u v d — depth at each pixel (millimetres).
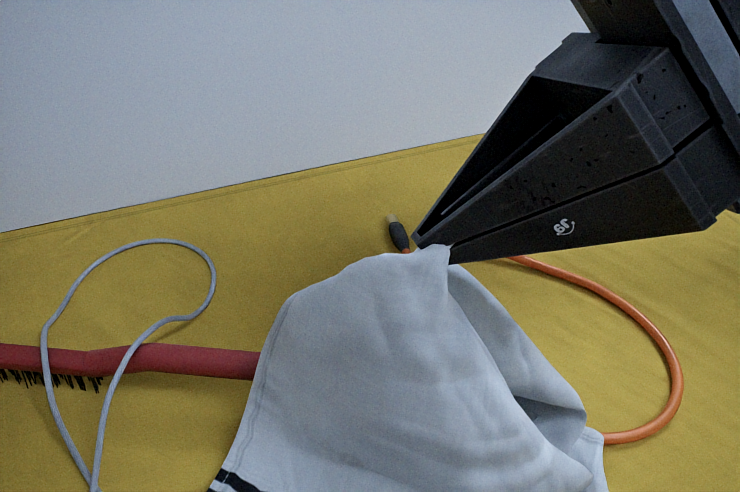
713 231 530
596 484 342
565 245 218
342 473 318
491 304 283
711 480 359
